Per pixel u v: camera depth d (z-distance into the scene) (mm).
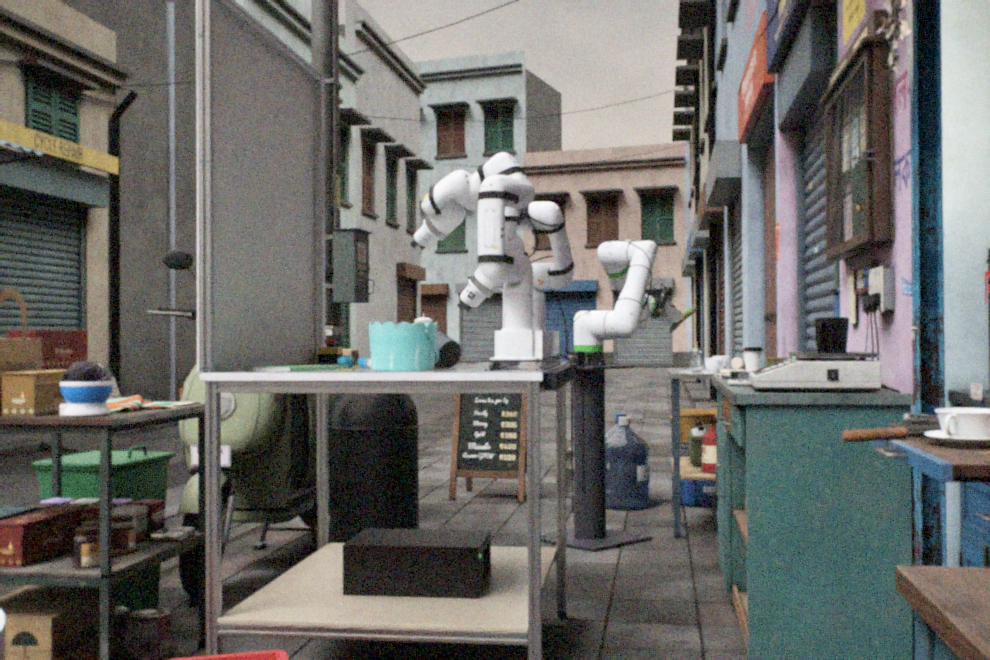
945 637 755
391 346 2764
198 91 2715
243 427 3978
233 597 3869
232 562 4469
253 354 3092
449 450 8818
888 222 3218
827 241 4057
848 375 2869
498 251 2739
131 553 2923
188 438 4003
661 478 7022
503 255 2736
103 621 2668
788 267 6301
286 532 5157
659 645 3238
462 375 2620
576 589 3963
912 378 3001
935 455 1688
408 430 4301
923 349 2712
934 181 2709
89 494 3450
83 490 3454
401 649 3228
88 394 2698
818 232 5686
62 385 2705
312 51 6155
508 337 2800
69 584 2685
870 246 3433
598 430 4865
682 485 5871
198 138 2714
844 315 4107
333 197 6144
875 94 3227
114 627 3103
